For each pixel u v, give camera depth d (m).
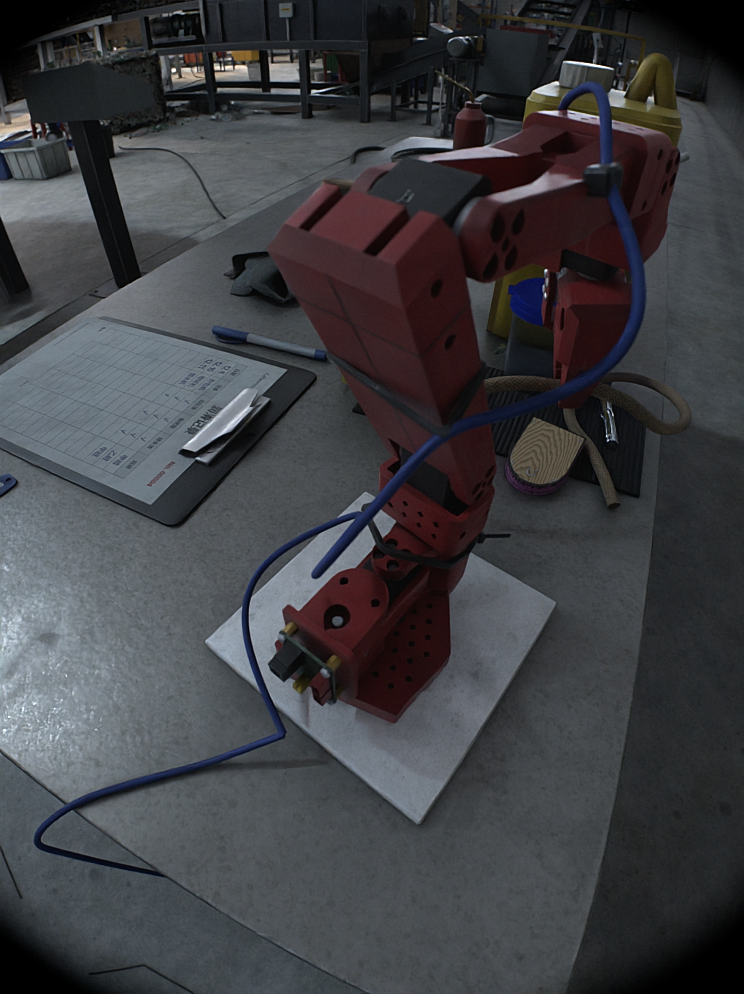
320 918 0.219
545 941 0.210
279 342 0.541
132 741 0.274
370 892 0.227
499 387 0.320
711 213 3.672
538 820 0.249
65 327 0.591
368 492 0.406
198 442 0.424
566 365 0.272
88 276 2.656
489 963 0.205
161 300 0.633
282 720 0.285
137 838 0.240
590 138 0.174
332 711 0.280
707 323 2.353
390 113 6.131
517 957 0.206
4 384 0.505
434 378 0.141
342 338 0.157
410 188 0.132
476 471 0.209
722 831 0.914
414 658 0.286
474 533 0.255
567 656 0.312
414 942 0.212
